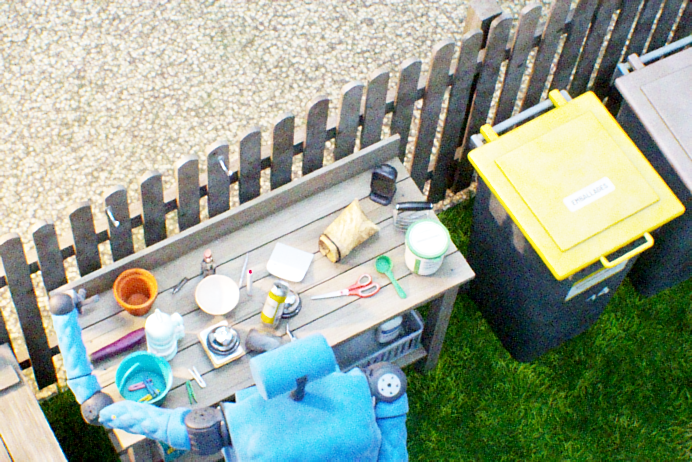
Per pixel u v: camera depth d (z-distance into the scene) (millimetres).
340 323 4708
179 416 4088
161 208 4709
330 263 4802
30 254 4629
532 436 5441
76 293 4626
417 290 4776
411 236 4693
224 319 4692
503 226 4997
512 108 5436
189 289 4733
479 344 5569
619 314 5666
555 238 4759
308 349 3946
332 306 4733
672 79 5064
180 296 4720
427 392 5496
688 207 5028
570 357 5593
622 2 5233
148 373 4591
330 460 4051
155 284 4606
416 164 5407
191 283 4743
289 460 4011
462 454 5395
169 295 4719
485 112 5347
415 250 4671
